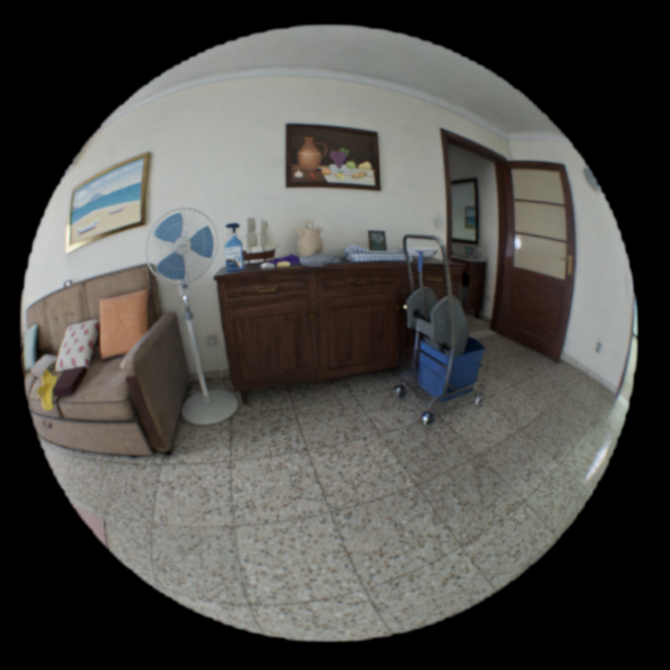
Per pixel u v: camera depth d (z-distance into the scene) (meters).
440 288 1.699
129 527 0.623
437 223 2.022
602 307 1.351
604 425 0.908
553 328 1.933
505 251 2.397
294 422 1.490
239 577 0.574
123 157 1.128
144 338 1.126
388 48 0.829
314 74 1.289
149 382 1.033
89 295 1.245
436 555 0.647
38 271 1.036
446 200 1.969
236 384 1.515
